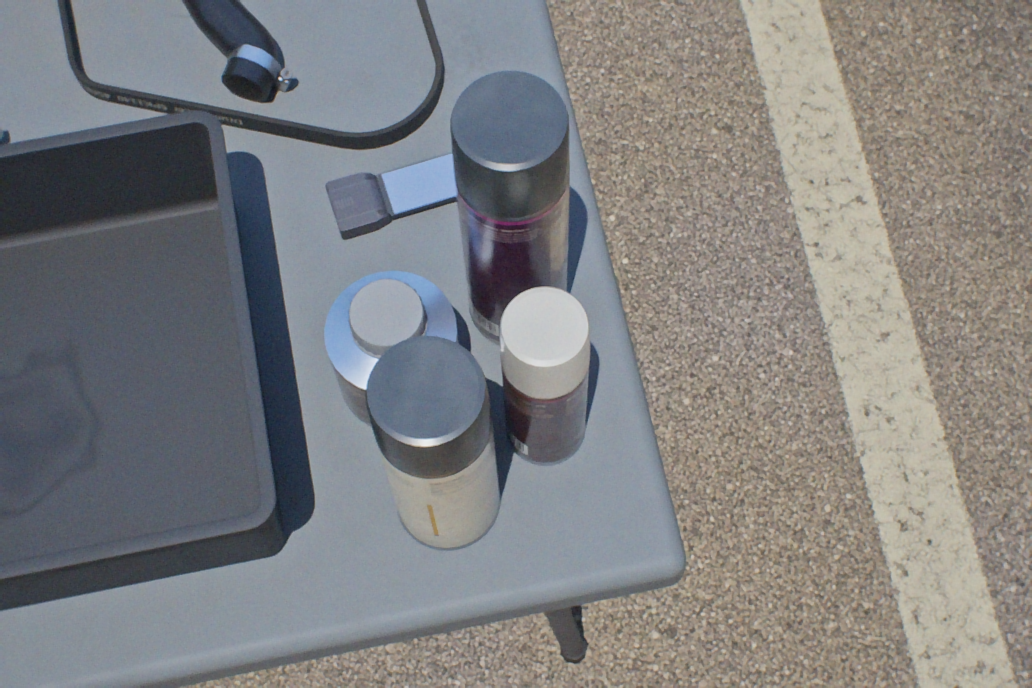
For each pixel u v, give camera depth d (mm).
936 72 1945
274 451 977
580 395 884
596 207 1048
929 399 1772
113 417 984
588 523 955
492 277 908
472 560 947
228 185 940
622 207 1878
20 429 982
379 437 793
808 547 1706
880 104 1929
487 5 1108
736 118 1925
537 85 806
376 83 1084
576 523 955
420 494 845
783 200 1878
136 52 1098
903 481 1734
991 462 1740
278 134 1067
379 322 900
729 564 1700
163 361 999
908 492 1728
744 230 1862
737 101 1934
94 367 998
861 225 1862
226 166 945
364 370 914
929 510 1720
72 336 1007
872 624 1670
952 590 1683
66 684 923
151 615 937
